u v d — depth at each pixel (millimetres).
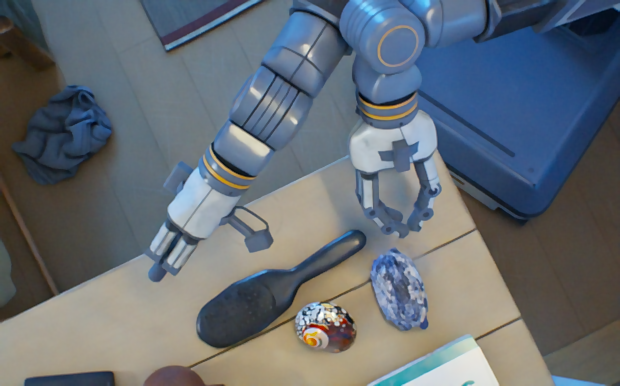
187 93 2323
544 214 2239
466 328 1176
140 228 2280
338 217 1204
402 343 1177
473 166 2038
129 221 2284
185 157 2300
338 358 1178
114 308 1200
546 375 1163
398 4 914
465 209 1198
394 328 1180
